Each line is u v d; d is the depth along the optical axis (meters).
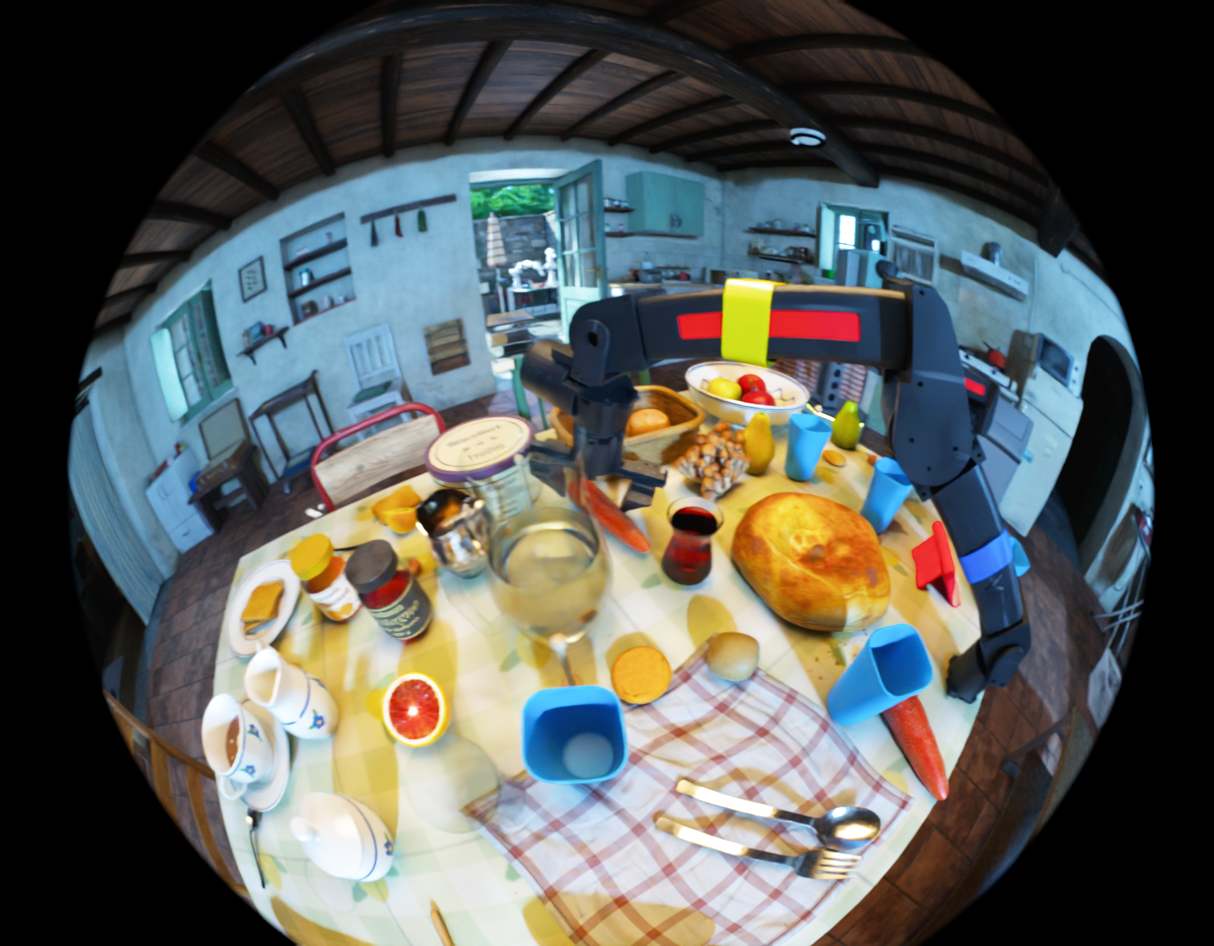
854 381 2.261
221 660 0.226
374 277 1.873
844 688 0.217
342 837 0.095
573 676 0.259
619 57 0.675
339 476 0.667
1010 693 0.523
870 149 0.990
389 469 0.760
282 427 1.965
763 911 0.096
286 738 0.175
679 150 2.222
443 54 0.383
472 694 0.278
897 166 1.064
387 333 2.119
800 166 1.881
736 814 0.181
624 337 0.242
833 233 2.226
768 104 0.805
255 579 0.341
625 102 1.178
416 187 1.604
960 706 0.184
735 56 0.500
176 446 1.139
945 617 0.281
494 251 4.814
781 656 0.296
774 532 0.377
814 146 1.105
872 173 1.291
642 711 0.267
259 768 0.122
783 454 0.588
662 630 0.334
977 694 0.170
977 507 0.137
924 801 0.123
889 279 0.268
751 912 0.099
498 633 0.335
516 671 0.301
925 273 1.563
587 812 0.194
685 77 0.802
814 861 0.123
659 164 2.389
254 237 0.963
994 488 1.064
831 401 1.939
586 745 0.240
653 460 0.545
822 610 0.292
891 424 0.162
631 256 2.920
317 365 1.949
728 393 0.654
